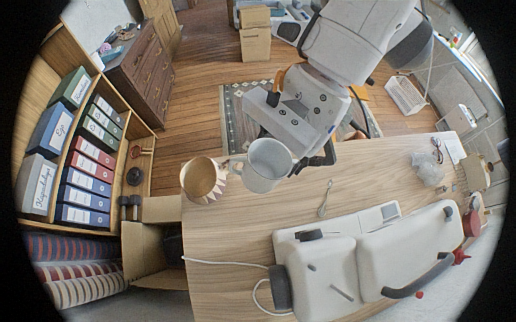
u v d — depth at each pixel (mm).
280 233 364
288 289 179
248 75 1732
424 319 208
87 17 601
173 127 1475
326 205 474
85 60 537
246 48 1641
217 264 411
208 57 1900
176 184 1266
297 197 484
